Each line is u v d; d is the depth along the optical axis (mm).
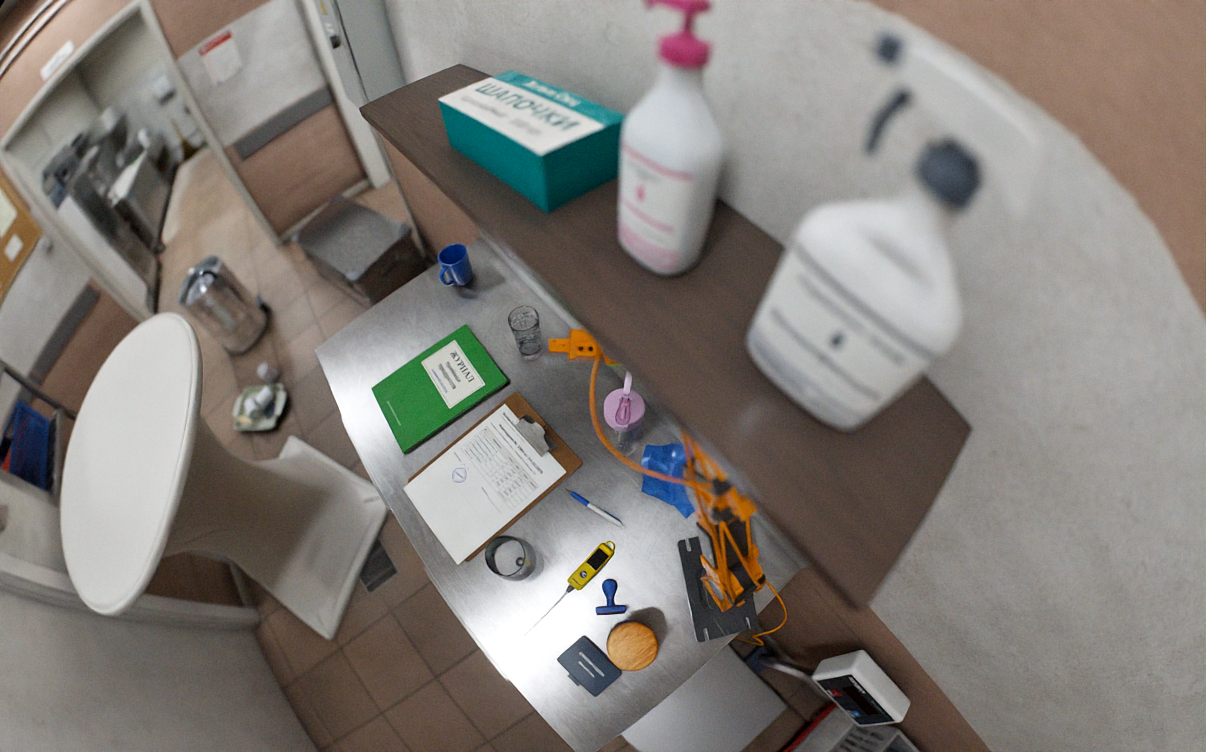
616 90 425
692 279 370
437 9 544
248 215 2632
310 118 1898
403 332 1027
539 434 895
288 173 2068
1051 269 177
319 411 1848
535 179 377
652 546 816
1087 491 207
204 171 3248
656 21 310
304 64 1576
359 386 959
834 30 202
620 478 875
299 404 1863
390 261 1903
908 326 196
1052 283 181
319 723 1210
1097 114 84
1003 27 102
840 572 263
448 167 451
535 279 387
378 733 1232
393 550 1585
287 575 1240
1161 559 124
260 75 1412
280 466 1358
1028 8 77
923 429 310
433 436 908
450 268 1019
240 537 1023
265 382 1917
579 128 359
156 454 601
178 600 934
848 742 980
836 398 280
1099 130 89
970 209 214
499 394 953
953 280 178
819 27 209
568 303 359
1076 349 183
